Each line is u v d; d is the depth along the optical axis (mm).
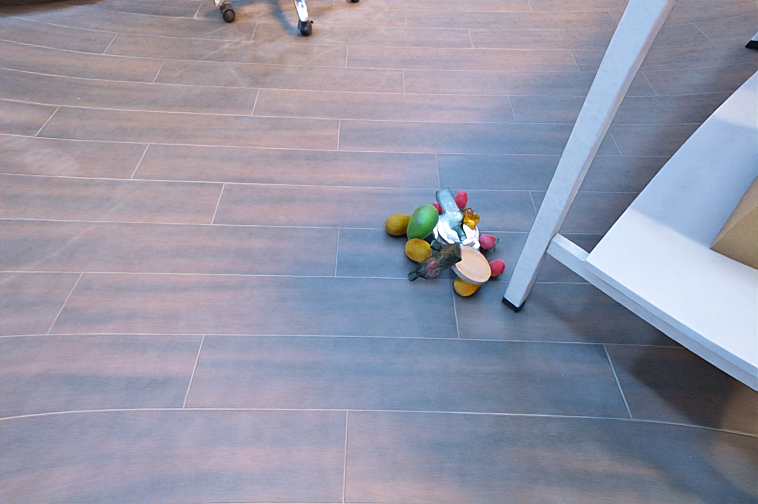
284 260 1100
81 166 1288
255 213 1195
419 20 1899
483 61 1706
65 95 1489
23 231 1138
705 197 899
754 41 1717
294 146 1373
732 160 966
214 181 1267
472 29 1860
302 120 1455
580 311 1030
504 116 1493
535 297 1051
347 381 912
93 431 849
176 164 1306
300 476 804
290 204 1219
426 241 1149
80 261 1085
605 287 811
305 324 991
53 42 1673
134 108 1464
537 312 1025
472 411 882
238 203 1217
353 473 809
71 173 1269
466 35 1828
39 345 953
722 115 1061
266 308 1014
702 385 934
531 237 872
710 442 870
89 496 789
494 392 907
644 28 570
